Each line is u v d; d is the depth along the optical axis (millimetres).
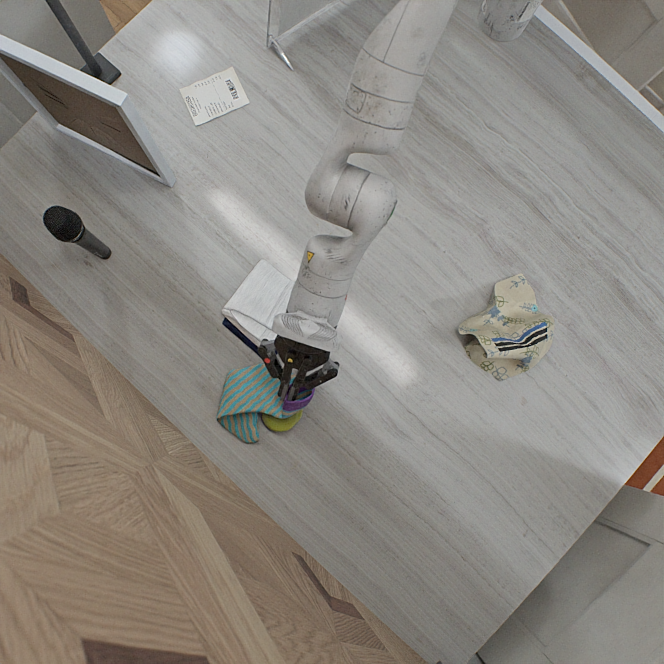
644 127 834
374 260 821
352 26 844
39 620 249
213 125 834
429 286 819
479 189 828
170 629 334
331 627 586
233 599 449
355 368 812
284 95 837
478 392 810
